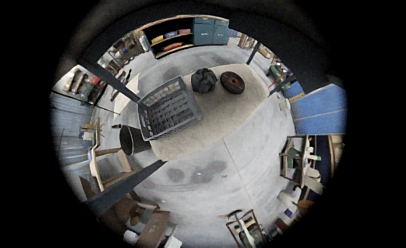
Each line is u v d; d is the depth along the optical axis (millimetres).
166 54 1132
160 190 413
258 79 679
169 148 462
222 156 634
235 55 1191
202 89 512
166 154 445
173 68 984
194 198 397
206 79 451
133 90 895
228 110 545
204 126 513
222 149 659
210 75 437
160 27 558
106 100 913
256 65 1159
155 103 547
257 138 665
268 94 612
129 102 828
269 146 596
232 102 564
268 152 565
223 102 564
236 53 1246
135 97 443
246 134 694
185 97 563
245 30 131
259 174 453
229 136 698
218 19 473
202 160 626
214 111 543
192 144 476
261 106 797
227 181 502
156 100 522
